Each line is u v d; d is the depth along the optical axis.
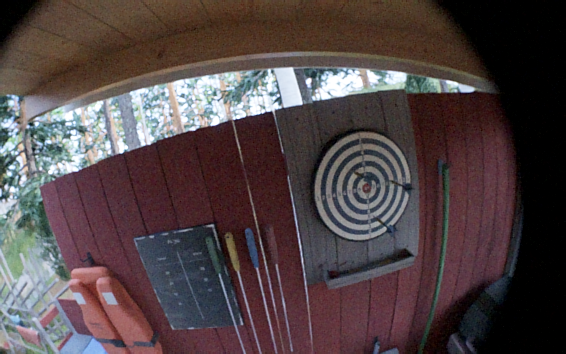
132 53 0.677
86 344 1.874
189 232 0.797
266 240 0.795
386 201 0.682
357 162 0.662
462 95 0.591
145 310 0.921
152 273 0.853
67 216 0.845
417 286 0.799
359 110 0.650
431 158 0.673
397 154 0.642
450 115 0.622
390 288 0.808
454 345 0.719
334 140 0.663
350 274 0.719
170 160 0.755
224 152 0.736
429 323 0.789
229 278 0.830
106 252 0.865
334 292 0.827
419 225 0.736
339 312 0.849
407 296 0.813
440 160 0.667
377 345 0.847
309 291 0.832
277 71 3.533
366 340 0.884
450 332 0.860
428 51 0.576
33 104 0.742
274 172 0.738
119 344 0.883
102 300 0.829
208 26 0.631
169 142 0.740
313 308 0.851
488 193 0.667
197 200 0.780
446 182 0.643
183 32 0.649
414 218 0.715
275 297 0.849
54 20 0.346
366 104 0.643
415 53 0.589
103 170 0.782
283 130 0.688
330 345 0.898
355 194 0.686
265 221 0.779
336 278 0.723
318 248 0.770
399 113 0.636
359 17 0.544
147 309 0.918
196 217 0.795
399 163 0.648
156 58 0.679
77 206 0.828
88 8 0.363
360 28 0.595
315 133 0.682
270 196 0.758
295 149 0.699
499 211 0.677
